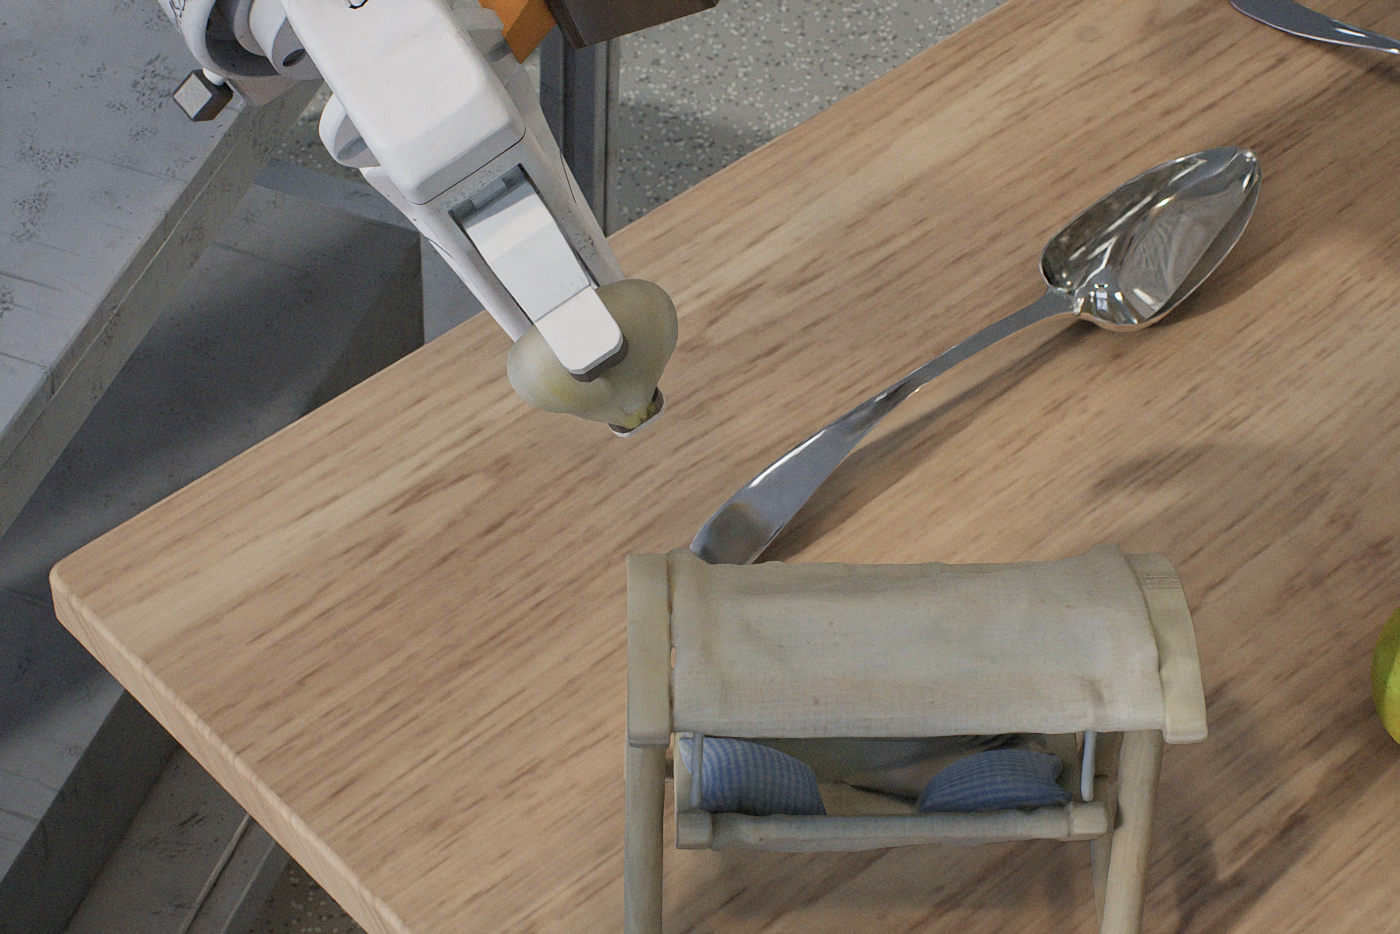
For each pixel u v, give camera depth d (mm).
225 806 1764
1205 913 1025
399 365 1183
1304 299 1226
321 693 1074
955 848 1039
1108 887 967
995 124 1291
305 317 1890
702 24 2488
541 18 879
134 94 1408
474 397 1173
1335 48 1333
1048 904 1025
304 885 1910
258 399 1842
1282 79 1318
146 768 1753
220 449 1813
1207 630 1108
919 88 1305
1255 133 1293
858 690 880
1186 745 1073
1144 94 1308
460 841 1034
